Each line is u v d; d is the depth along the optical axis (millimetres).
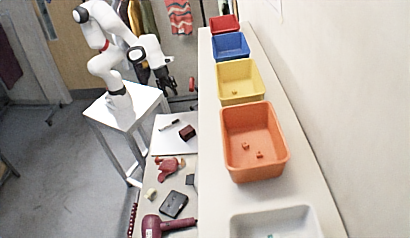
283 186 347
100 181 1790
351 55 262
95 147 2213
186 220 698
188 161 1021
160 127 1232
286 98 571
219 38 849
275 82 643
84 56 2823
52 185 1716
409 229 116
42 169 1900
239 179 361
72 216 1417
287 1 499
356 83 252
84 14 1190
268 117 484
